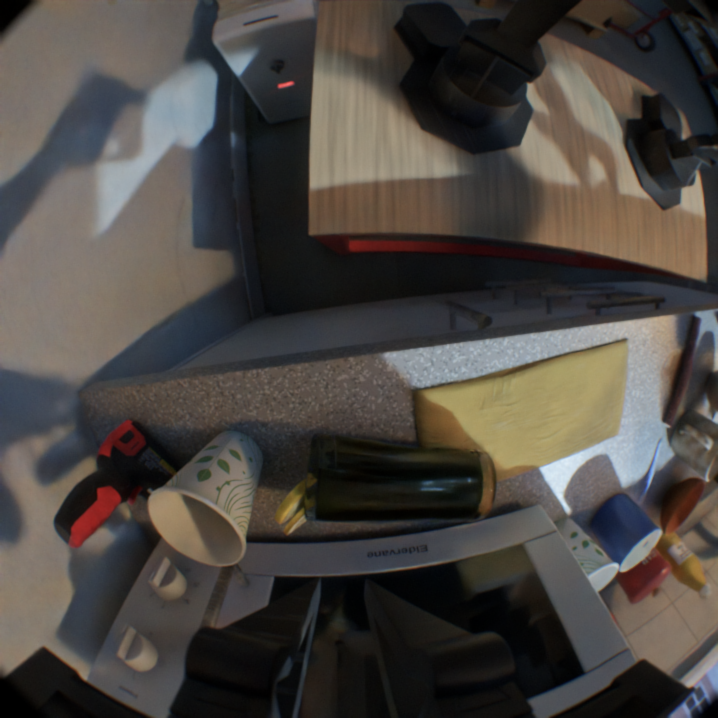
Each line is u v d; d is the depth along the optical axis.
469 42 0.221
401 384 0.268
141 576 0.223
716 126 0.762
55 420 0.230
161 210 0.491
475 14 0.297
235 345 0.602
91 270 0.312
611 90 0.328
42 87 0.108
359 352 0.270
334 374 0.264
